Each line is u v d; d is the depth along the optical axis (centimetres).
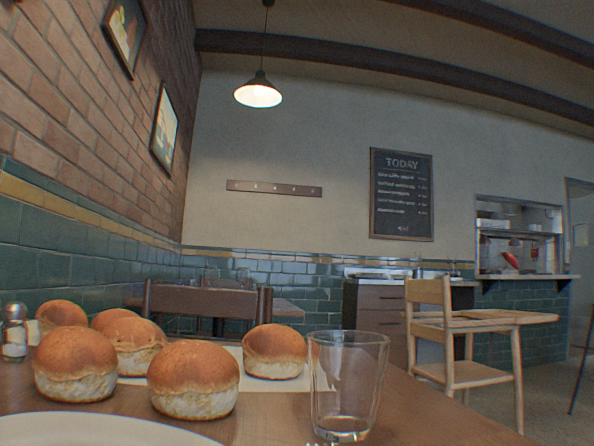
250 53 265.3
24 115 66.6
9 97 59.8
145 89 156.8
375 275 273.7
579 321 397.3
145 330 45.6
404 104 336.6
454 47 256.6
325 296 301.1
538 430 168.8
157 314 115.4
